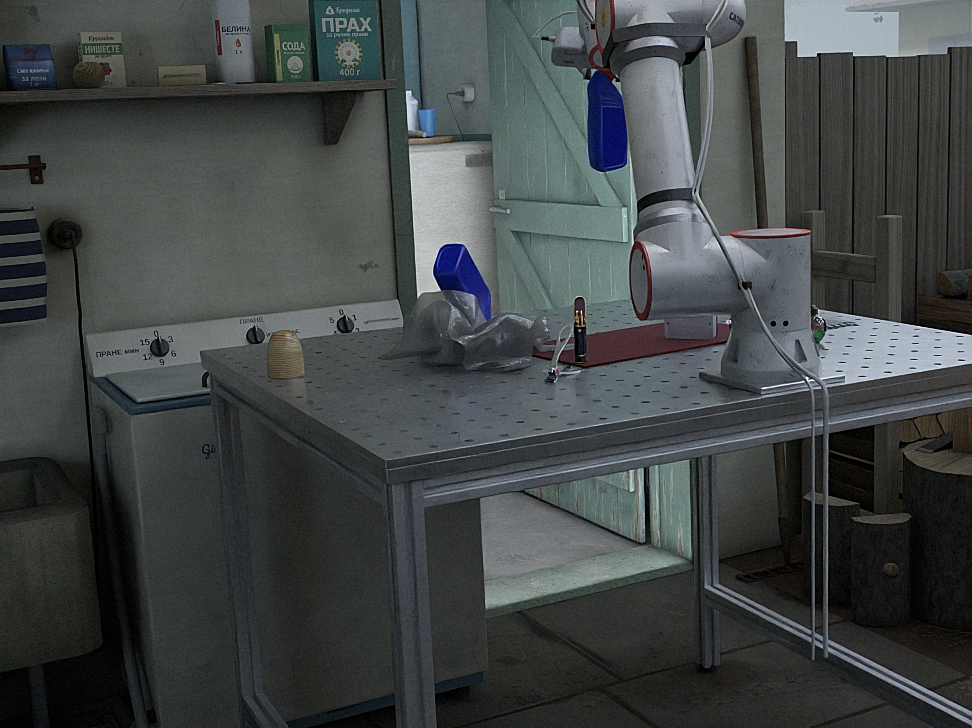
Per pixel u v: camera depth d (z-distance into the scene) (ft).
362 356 7.550
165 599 8.441
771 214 12.138
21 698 9.610
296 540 8.801
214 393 7.945
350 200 10.217
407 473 5.268
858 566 10.684
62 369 9.399
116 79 9.034
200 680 8.633
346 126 10.113
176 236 9.635
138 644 8.952
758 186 11.787
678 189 6.170
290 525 8.765
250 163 9.809
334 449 5.807
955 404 6.600
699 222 6.125
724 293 6.082
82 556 8.127
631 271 6.326
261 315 9.846
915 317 13.186
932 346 7.039
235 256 9.861
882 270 11.285
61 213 9.238
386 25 10.101
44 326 9.298
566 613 11.306
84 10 9.110
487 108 15.929
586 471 5.684
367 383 6.761
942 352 6.862
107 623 9.823
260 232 9.923
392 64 10.170
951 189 13.136
